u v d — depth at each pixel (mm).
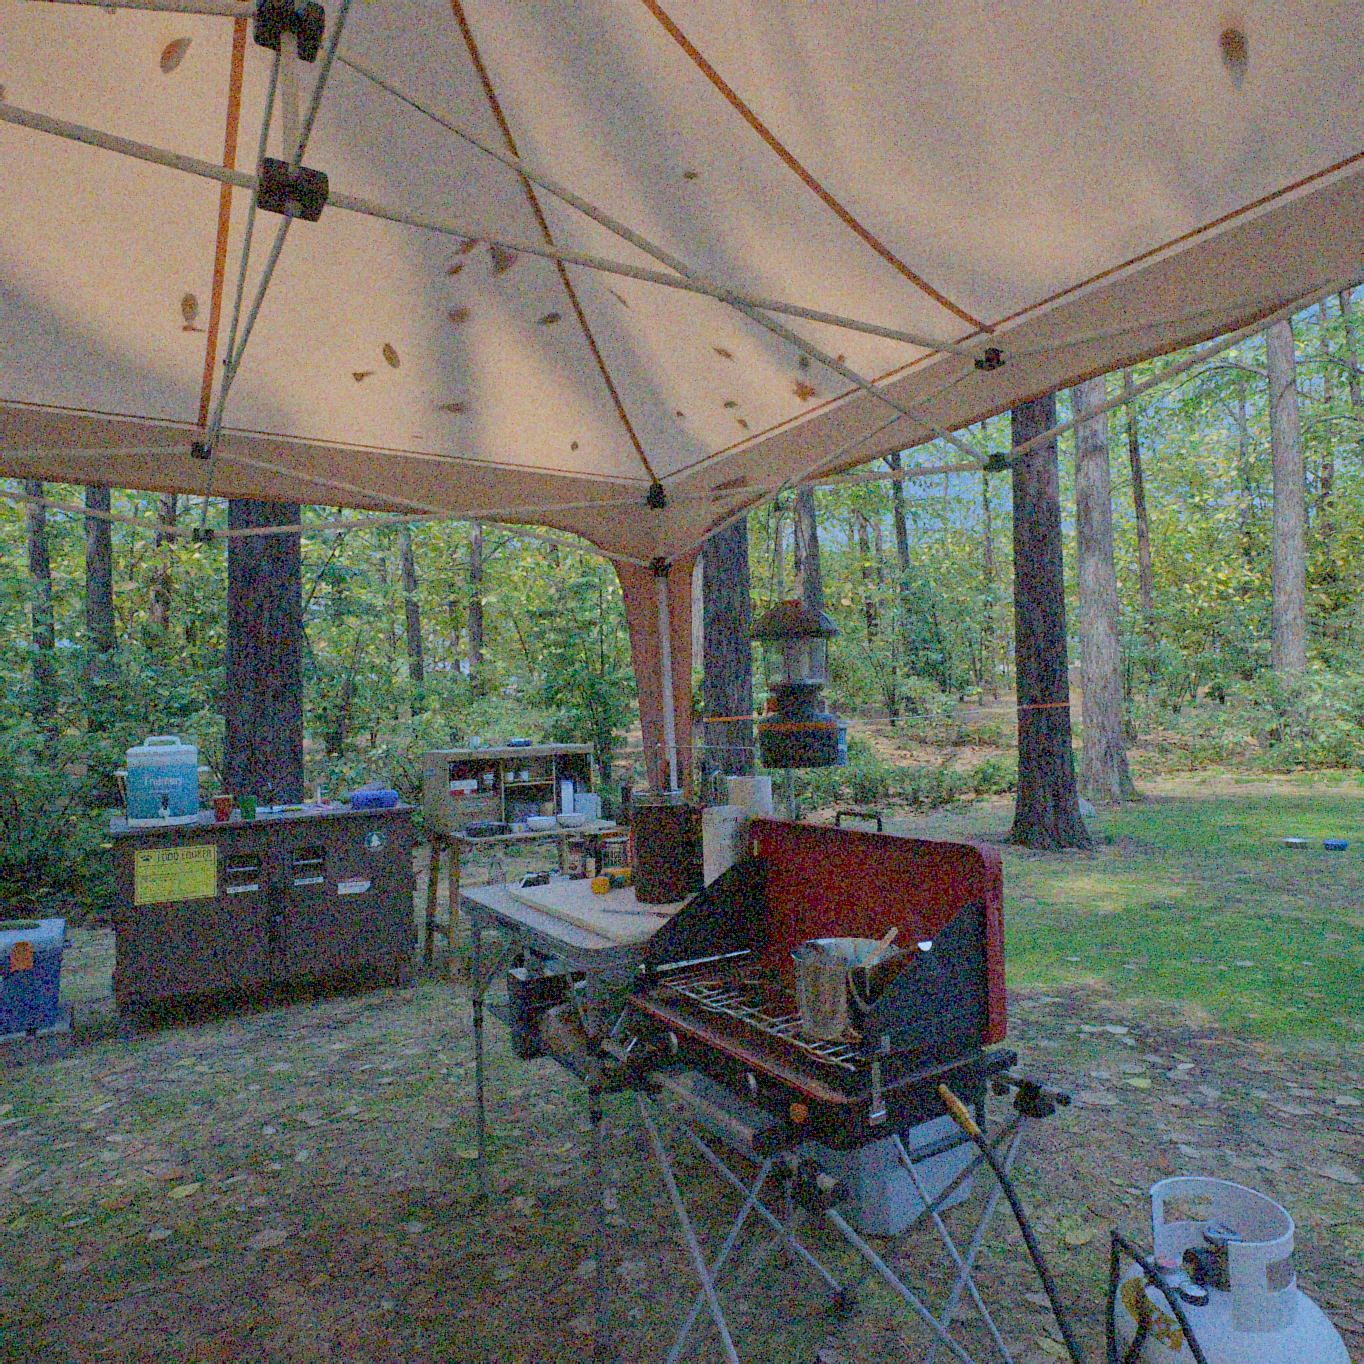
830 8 1470
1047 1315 1820
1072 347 1925
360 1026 3745
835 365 1800
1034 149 1562
